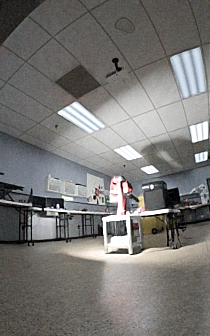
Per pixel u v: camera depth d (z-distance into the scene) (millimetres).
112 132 4280
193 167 7669
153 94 2970
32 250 2577
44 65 2190
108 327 487
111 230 6223
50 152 5149
